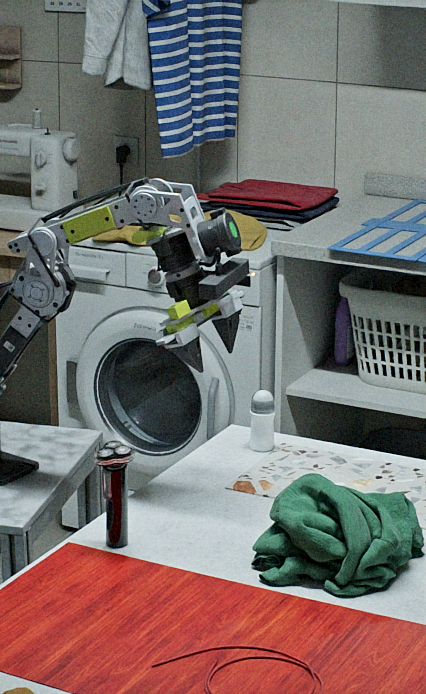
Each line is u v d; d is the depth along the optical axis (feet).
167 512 7.902
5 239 14.132
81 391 13.117
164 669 6.338
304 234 12.300
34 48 15.056
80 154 15.154
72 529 13.868
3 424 9.210
